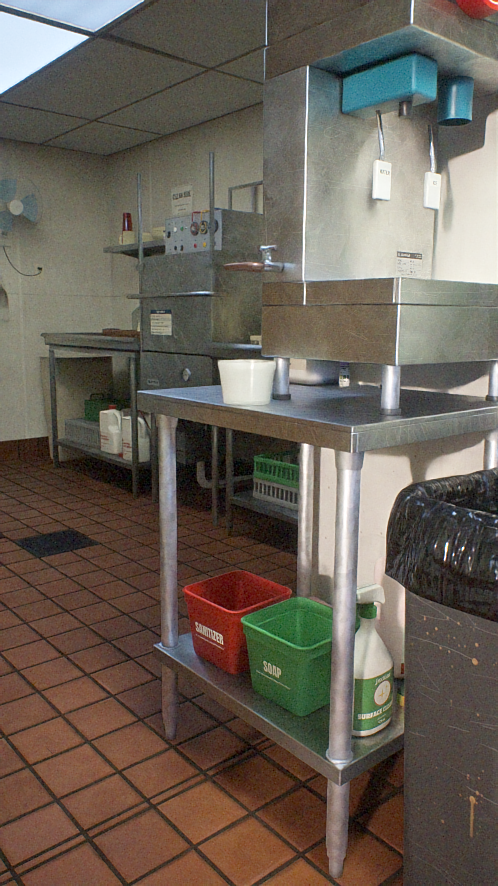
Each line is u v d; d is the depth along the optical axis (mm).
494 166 1502
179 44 3112
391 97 1258
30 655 2187
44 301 5116
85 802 1528
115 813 1496
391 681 1378
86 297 5325
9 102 3963
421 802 1181
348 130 1372
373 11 1159
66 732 1784
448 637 1091
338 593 1224
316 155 1327
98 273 5361
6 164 4809
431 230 1582
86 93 3770
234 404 1383
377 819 1484
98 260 5346
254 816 1492
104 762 1666
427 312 1233
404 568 1096
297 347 1381
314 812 1504
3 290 4889
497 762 1055
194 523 3602
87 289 5321
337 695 1255
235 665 1573
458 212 1580
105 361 5163
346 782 1271
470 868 1119
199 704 1919
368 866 1357
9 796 1545
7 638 2300
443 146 1592
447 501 1203
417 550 1063
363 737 1352
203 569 2945
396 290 1183
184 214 4605
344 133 1366
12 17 2842
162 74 3474
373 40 1170
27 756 1686
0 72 3488
